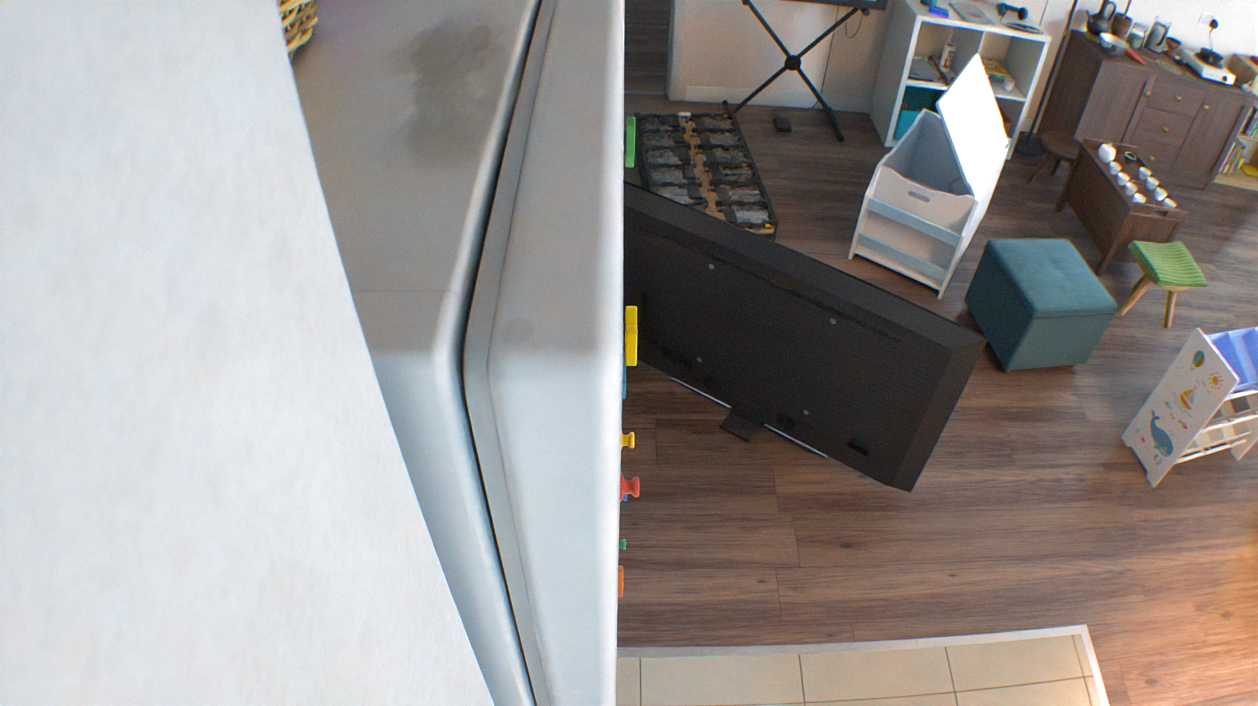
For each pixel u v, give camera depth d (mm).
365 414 240
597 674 501
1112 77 3493
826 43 3860
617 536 381
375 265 302
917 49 3861
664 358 2688
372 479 247
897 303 2005
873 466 2437
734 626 2174
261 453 163
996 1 3600
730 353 2481
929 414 2167
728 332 2424
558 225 328
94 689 96
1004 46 3805
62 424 92
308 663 186
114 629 103
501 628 444
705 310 2418
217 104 133
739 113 4070
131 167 106
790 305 2205
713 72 4008
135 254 110
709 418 2668
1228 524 2423
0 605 77
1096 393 2825
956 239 2911
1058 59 3834
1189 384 2290
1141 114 3639
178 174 121
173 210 121
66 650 90
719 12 3735
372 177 344
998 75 3732
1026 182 3805
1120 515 2448
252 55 145
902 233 3125
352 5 493
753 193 3324
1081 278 2678
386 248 310
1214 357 2158
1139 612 2199
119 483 107
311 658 188
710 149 3546
